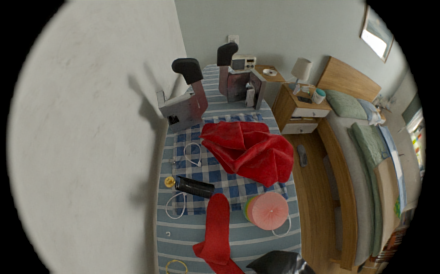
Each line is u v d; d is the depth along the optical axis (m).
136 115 0.289
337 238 0.654
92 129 0.147
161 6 0.283
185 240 0.232
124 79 0.223
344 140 0.752
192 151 0.346
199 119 0.371
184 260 0.205
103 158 0.173
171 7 0.380
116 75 0.192
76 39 0.054
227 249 0.214
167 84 0.495
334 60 0.628
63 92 0.073
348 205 0.588
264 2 0.393
